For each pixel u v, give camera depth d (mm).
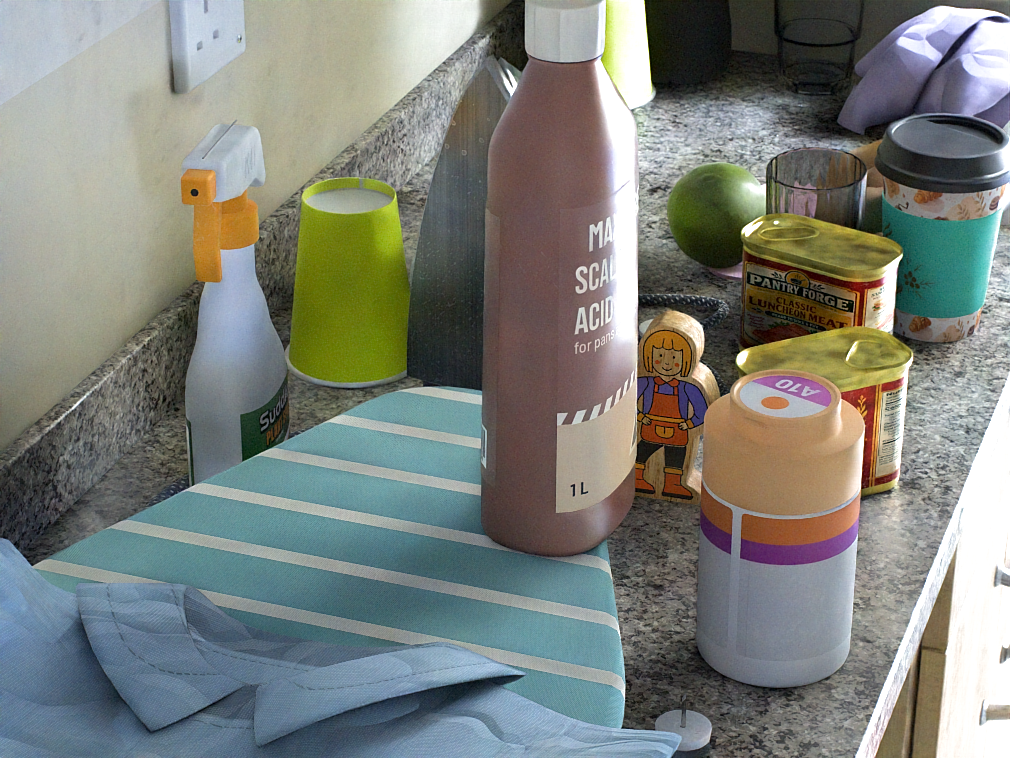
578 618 1117
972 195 1573
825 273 1544
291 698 1019
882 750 1709
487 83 1372
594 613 1121
